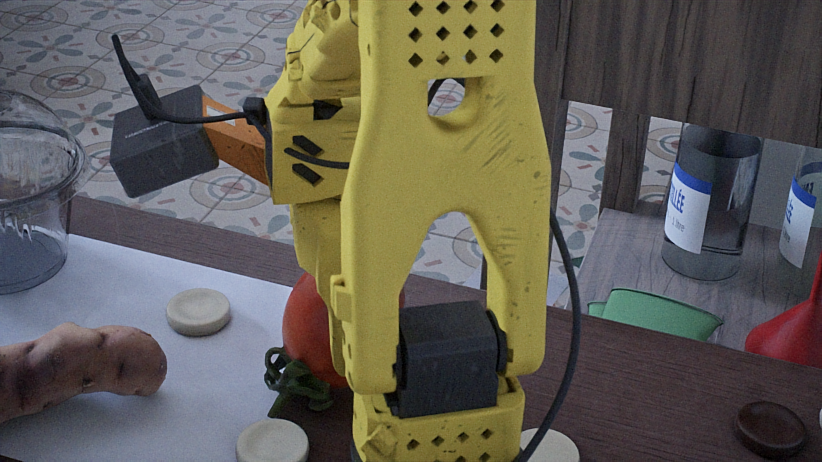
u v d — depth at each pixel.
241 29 2.356
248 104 0.541
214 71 2.194
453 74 0.368
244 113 0.543
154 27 2.341
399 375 0.393
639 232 1.402
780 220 1.496
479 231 0.388
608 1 0.745
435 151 0.373
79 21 2.345
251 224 1.765
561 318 0.694
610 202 1.440
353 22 0.391
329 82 0.481
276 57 2.256
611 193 1.435
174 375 0.632
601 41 0.756
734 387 0.650
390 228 0.376
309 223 0.541
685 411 0.631
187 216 1.773
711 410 0.633
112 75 2.153
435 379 0.394
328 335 0.593
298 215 0.545
